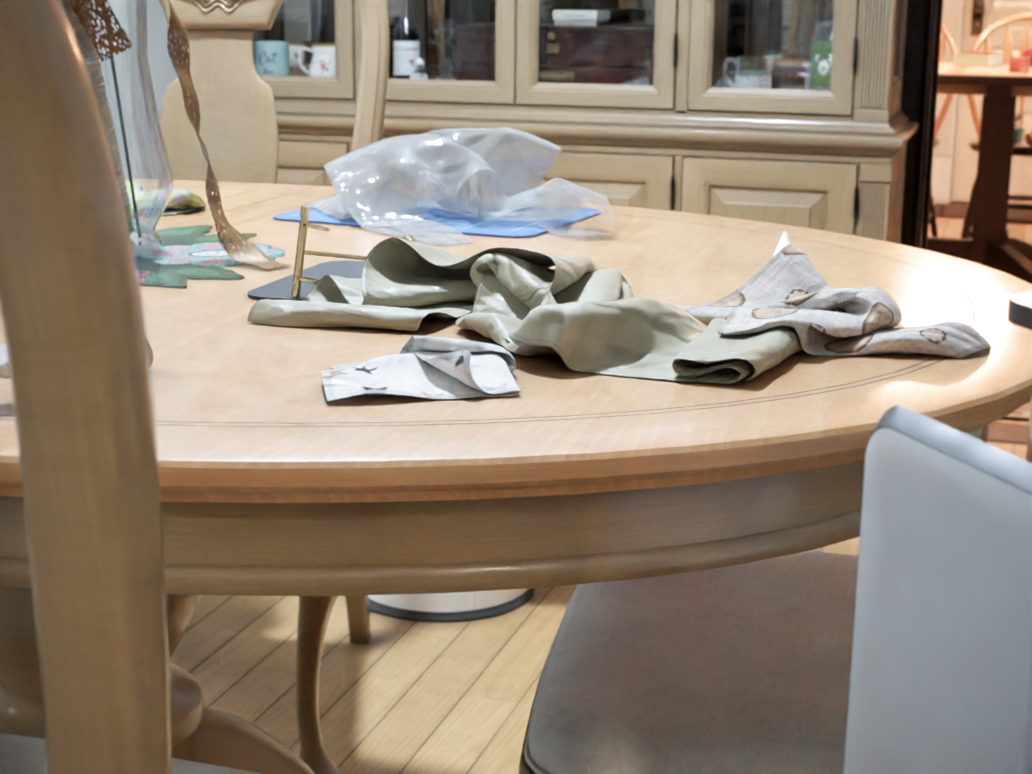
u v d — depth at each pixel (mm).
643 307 1047
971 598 539
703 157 3232
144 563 509
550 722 1151
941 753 563
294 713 2221
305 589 887
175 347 1062
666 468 843
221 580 884
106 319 468
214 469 810
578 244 1502
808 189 3172
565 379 983
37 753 1079
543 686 1224
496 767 2072
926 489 560
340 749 2117
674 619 1322
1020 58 5194
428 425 878
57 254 457
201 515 879
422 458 819
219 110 2231
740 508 936
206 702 2252
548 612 2590
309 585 886
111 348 473
